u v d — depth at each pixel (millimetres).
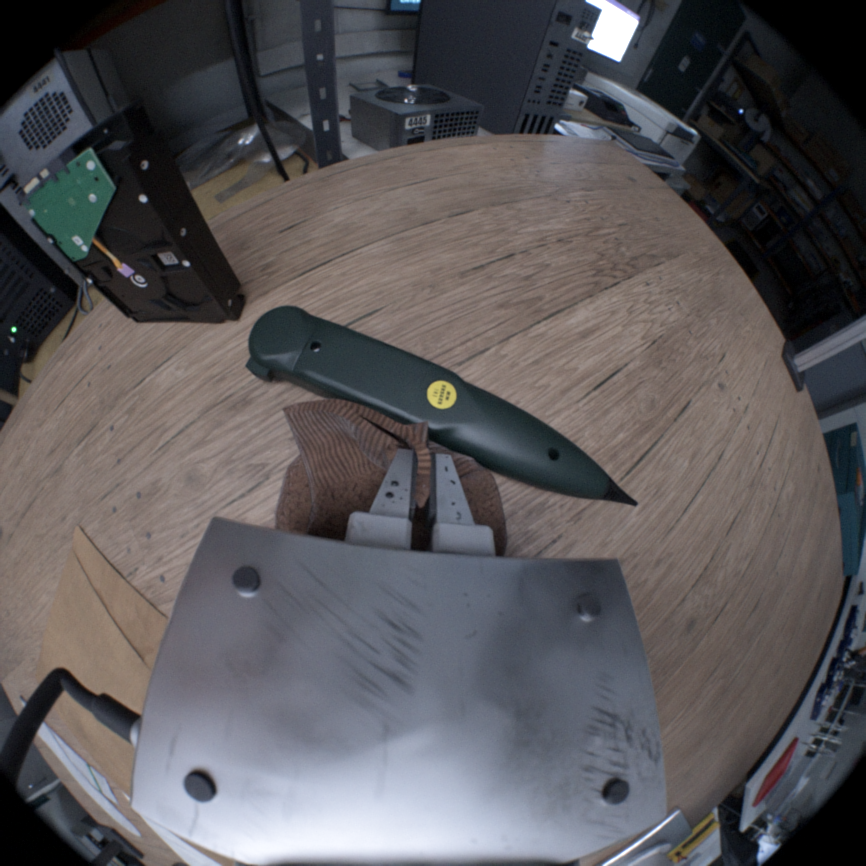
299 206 194
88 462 136
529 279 193
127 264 99
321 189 200
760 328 234
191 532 139
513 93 288
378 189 204
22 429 128
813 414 226
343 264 182
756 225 1832
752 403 200
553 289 193
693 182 1539
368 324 174
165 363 157
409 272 185
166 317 157
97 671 98
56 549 116
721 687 136
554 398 174
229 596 52
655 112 472
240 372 161
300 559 63
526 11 129
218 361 161
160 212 75
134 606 120
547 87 262
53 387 142
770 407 205
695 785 102
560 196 225
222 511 143
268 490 149
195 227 100
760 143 1033
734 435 187
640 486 168
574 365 181
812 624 153
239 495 146
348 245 186
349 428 123
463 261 191
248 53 251
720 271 244
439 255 190
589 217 222
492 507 147
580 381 178
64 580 110
